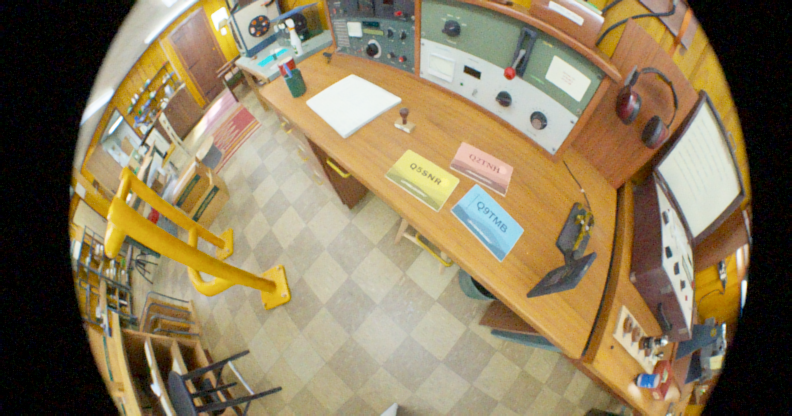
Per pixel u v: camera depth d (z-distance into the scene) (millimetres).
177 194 799
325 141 473
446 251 371
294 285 1042
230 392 678
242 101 2039
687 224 184
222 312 925
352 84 569
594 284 313
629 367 185
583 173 435
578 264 230
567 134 360
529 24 230
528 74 333
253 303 979
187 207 921
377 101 519
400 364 884
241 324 912
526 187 411
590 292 307
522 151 455
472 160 437
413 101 530
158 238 262
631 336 206
